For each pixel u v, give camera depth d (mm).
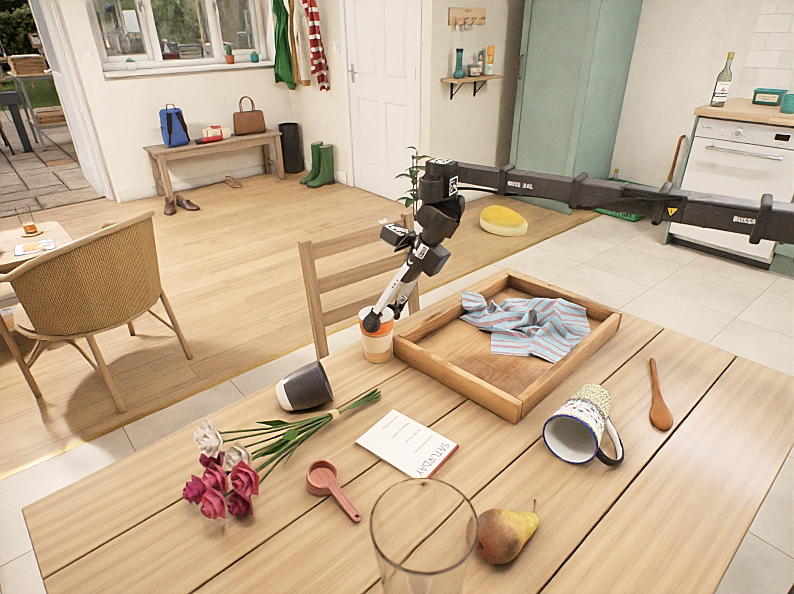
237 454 730
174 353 2432
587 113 3655
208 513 692
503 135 4361
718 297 2838
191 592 665
